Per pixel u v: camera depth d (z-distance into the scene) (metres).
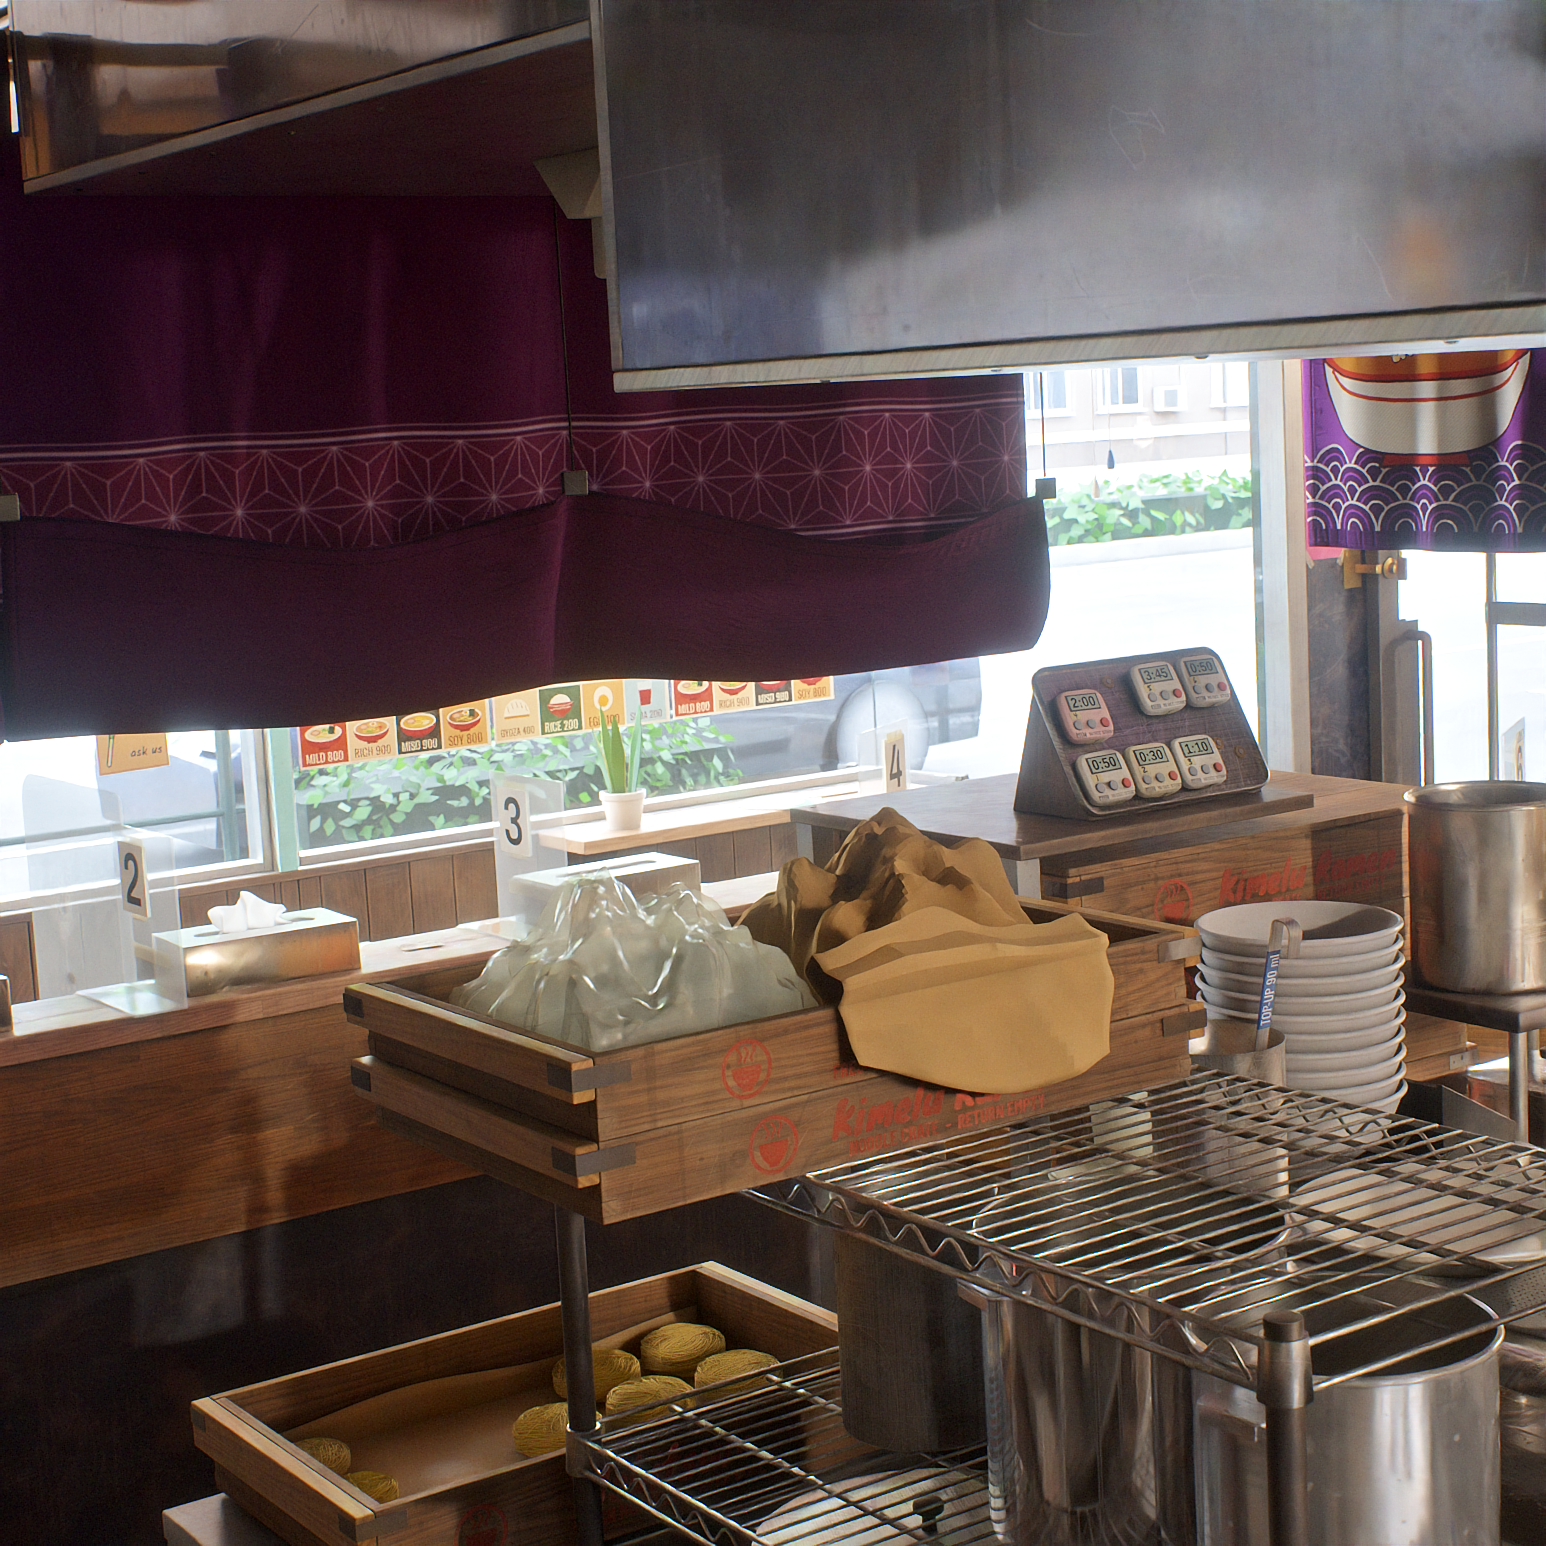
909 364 1.373
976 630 3.130
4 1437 3.405
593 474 2.884
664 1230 3.965
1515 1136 2.651
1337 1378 1.627
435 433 2.752
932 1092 2.067
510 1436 2.674
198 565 2.575
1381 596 5.353
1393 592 5.372
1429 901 2.754
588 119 2.023
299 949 3.580
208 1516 2.565
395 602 2.697
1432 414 2.902
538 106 1.920
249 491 2.656
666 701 6.119
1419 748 5.455
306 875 5.567
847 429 3.033
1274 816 2.932
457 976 2.220
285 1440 2.479
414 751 5.758
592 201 2.255
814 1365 2.734
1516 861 2.705
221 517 2.637
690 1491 2.495
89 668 2.520
